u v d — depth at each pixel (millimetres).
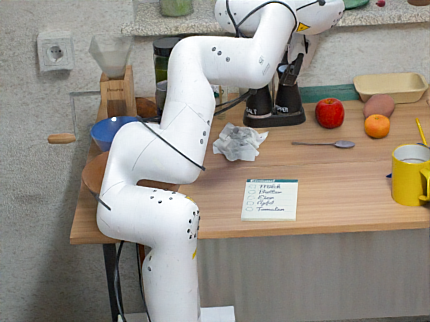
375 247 2591
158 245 1698
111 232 1729
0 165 2612
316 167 2162
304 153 2219
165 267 1715
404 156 2038
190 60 1755
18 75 2496
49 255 2739
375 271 2624
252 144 2239
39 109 2538
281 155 2217
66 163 2609
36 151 2593
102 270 2761
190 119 1712
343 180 2110
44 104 2532
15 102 2529
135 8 2474
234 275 2626
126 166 1735
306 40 2180
